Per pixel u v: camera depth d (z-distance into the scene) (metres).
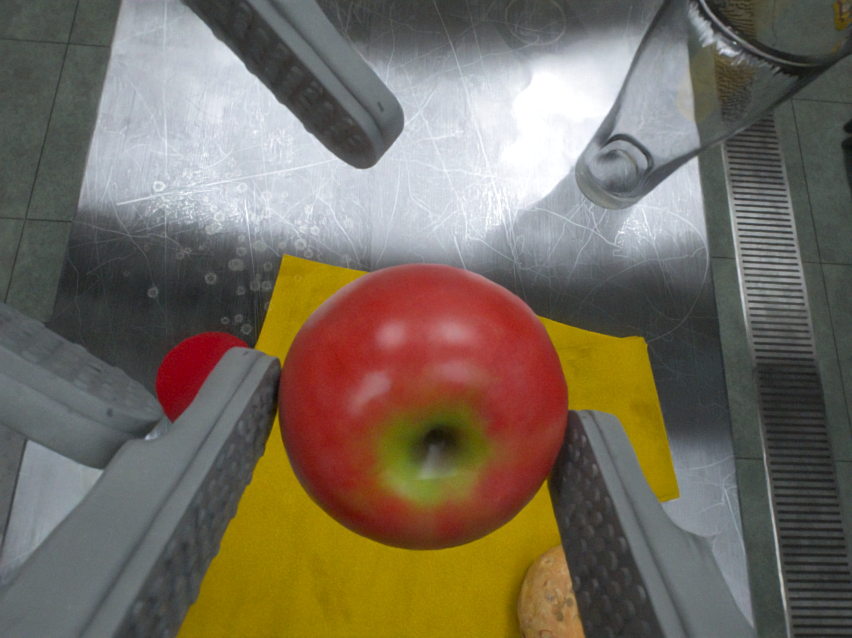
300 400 0.090
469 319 0.088
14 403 0.072
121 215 0.344
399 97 0.382
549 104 0.391
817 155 1.428
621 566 0.078
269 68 0.096
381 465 0.089
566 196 0.372
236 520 0.300
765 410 1.231
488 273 0.352
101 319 0.325
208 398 0.088
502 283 0.351
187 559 0.071
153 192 0.349
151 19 0.384
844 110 1.474
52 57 1.330
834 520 1.177
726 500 0.326
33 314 1.162
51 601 0.054
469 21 0.405
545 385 0.092
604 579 0.082
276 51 0.088
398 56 0.392
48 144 1.269
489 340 0.088
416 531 0.093
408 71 0.389
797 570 1.144
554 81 0.396
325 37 0.086
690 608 0.068
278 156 0.363
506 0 0.413
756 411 1.230
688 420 0.337
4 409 0.072
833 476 1.200
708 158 1.399
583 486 0.095
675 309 0.356
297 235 0.349
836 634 1.116
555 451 0.097
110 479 0.069
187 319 0.329
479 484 0.092
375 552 0.302
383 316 0.088
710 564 0.076
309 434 0.089
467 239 0.358
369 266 0.347
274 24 0.082
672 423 0.335
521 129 0.383
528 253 0.358
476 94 0.388
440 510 0.092
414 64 0.391
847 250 1.359
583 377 0.326
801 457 1.209
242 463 0.091
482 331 0.088
